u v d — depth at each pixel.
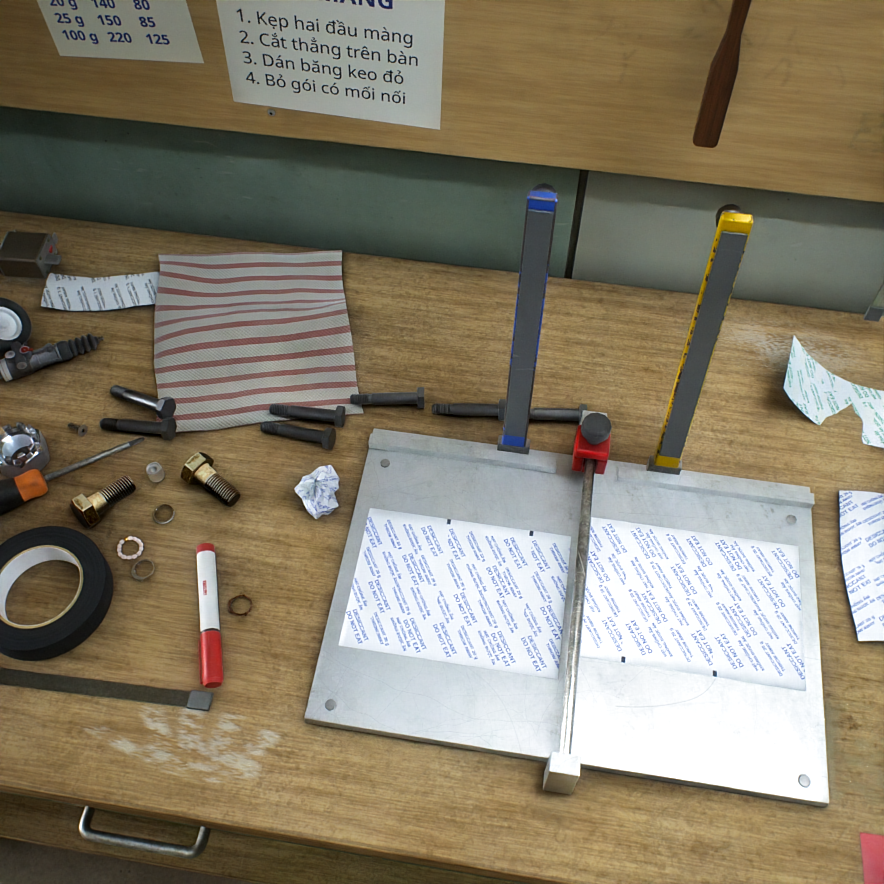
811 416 0.991
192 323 1.042
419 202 1.046
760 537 0.904
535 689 0.822
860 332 1.059
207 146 1.028
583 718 0.809
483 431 0.985
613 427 0.988
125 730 0.815
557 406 1.003
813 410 0.994
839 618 0.873
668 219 1.010
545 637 0.848
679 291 1.094
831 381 1.018
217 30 0.886
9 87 0.981
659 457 0.915
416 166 1.005
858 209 0.960
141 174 1.077
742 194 0.968
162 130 1.019
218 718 0.820
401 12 0.841
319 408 0.980
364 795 0.786
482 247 1.086
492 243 1.079
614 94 0.875
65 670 0.843
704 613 0.861
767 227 0.997
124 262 1.114
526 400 0.885
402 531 0.906
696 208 0.992
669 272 1.072
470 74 0.882
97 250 1.125
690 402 0.855
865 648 0.857
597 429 0.875
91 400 1.005
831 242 1.000
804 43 0.805
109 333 1.055
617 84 0.866
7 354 0.998
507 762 0.801
